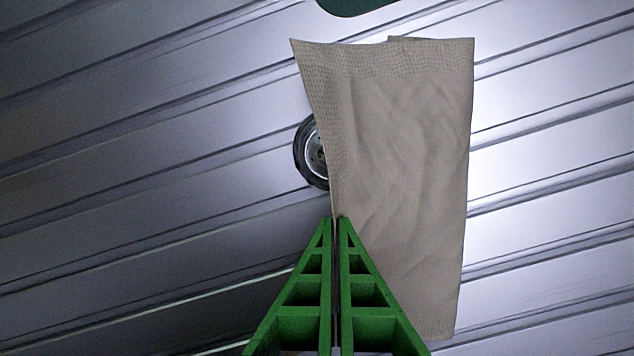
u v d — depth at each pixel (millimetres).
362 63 184
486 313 244
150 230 258
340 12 228
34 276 283
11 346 291
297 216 247
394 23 232
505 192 246
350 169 165
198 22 239
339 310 119
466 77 208
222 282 270
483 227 238
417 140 196
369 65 186
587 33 231
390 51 194
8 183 263
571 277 237
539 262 238
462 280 245
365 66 185
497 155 232
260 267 266
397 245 201
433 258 216
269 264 265
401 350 117
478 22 225
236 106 243
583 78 223
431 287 223
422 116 198
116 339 269
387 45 193
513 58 236
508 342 245
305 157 184
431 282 221
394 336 120
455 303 232
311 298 134
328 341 109
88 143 267
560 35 223
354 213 173
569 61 223
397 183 190
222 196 250
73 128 254
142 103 248
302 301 135
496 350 246
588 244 237
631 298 236
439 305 228
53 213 275
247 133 244
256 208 262
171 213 255
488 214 237
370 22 230
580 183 231
